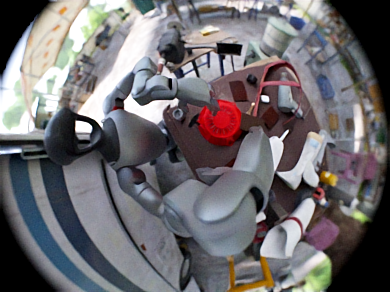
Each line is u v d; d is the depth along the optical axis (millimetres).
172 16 1397
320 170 248
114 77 1831
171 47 413
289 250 86
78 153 116
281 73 290
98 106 2005
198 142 446
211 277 1258
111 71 1908
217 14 1080
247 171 76
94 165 389
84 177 310
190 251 1393
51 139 59
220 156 423
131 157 257
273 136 357
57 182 157
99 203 350
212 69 1233
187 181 109
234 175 77
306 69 704
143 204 198
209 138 408
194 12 997
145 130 334
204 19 1182
